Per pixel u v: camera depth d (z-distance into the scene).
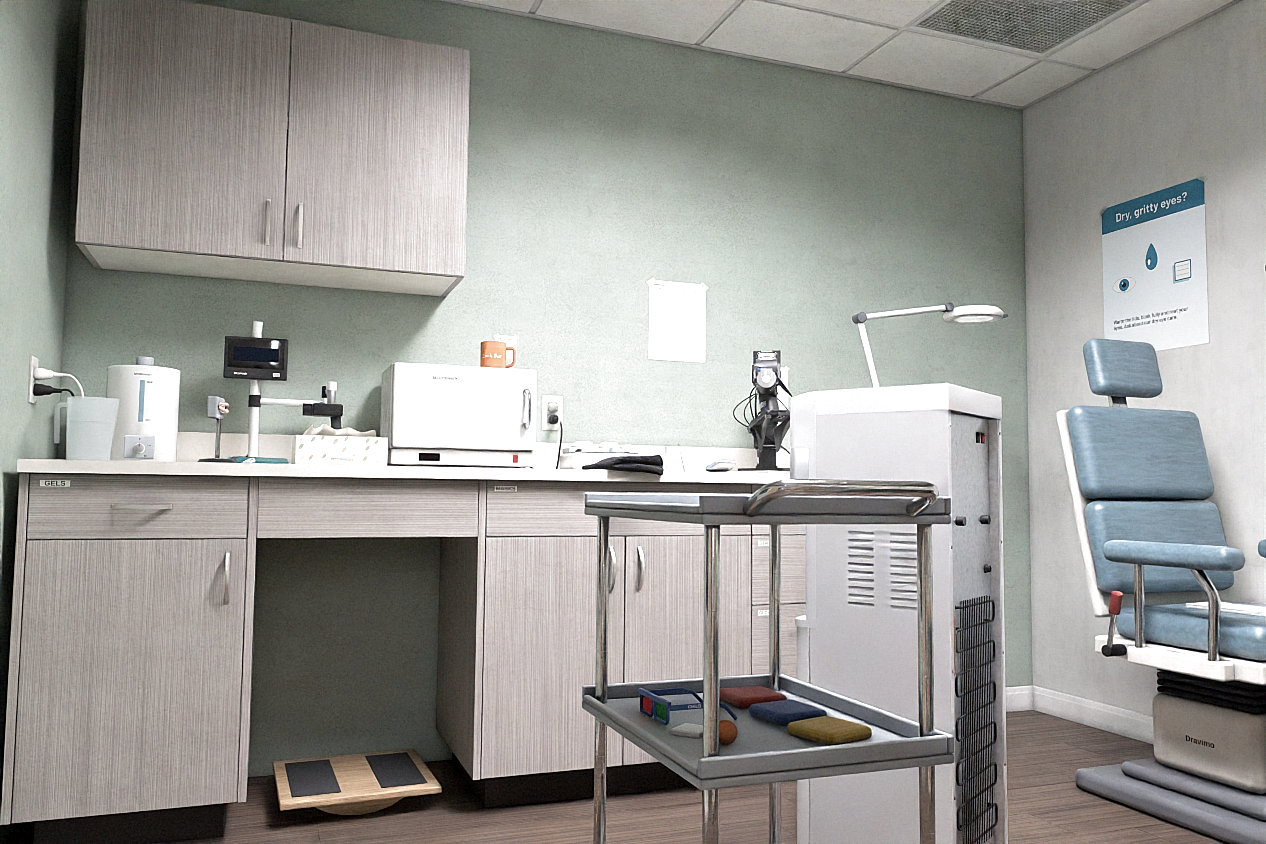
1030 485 3.887
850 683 1.896
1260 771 2.408
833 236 3.637
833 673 1.919
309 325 2.951
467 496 2.513
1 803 2.112
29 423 2.368
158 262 2.671
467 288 3.131
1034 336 3.895
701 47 3.469
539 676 2.551
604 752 1.674
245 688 2.298
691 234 3.428
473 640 2.526
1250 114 3.063
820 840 1.915
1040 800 2.679
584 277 3.276
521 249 3.203
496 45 3.216
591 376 3.263
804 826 1.938
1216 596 2.360
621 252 3.329
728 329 3.457
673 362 3.373
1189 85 3.272
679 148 3.432
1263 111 3.023
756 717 1.588
